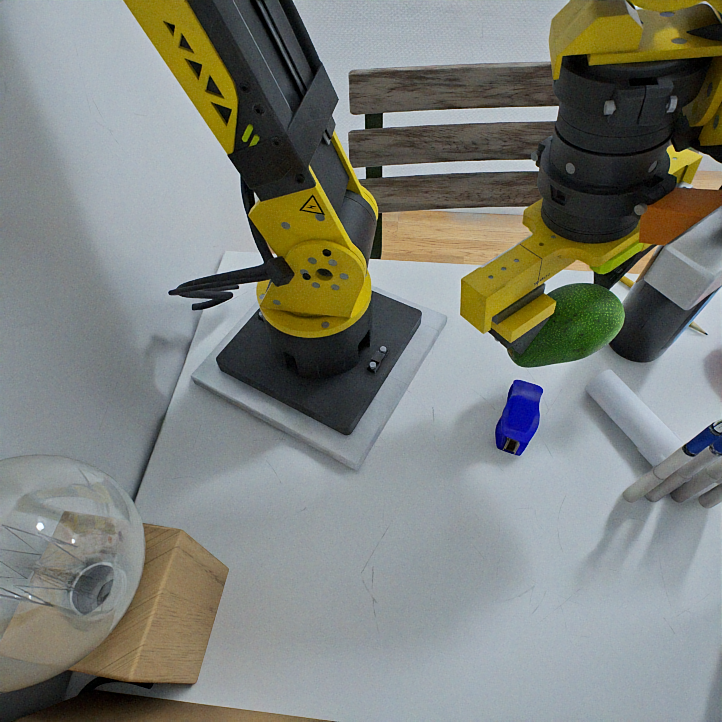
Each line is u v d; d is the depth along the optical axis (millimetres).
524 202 630
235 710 321
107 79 341
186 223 477
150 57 393
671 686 327
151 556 276
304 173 277
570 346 359
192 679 326
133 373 401
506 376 464
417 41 1202
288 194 295
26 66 270
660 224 253
